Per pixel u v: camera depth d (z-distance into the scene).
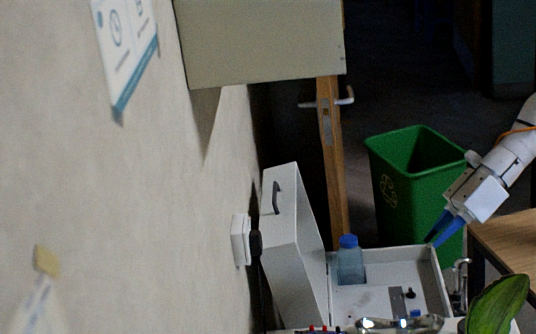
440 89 4.917
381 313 2.149
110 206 0.831
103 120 0.835
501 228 2.240
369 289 2.252
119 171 0.878
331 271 2.354
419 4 5.886
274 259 1.876
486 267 3.209
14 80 0.607
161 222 1.060
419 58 5.450
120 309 0.832
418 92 4.917
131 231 0.904
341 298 2.231
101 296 0.772
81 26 0.789
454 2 5.314
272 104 3.164
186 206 1.243
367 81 5.187
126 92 0.937
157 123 1.092
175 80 1.250
